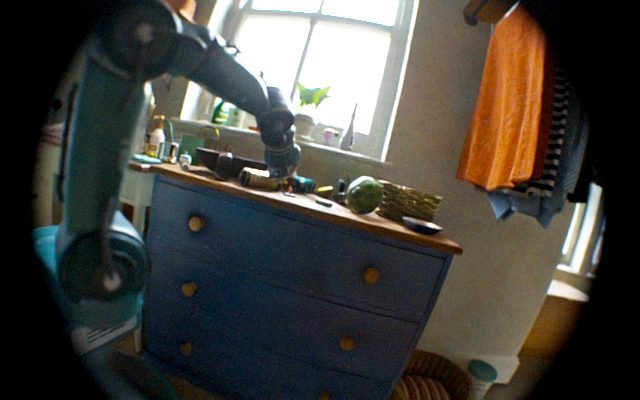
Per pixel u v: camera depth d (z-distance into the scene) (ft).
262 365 2.097
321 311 1.952
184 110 3.584
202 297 2.101
